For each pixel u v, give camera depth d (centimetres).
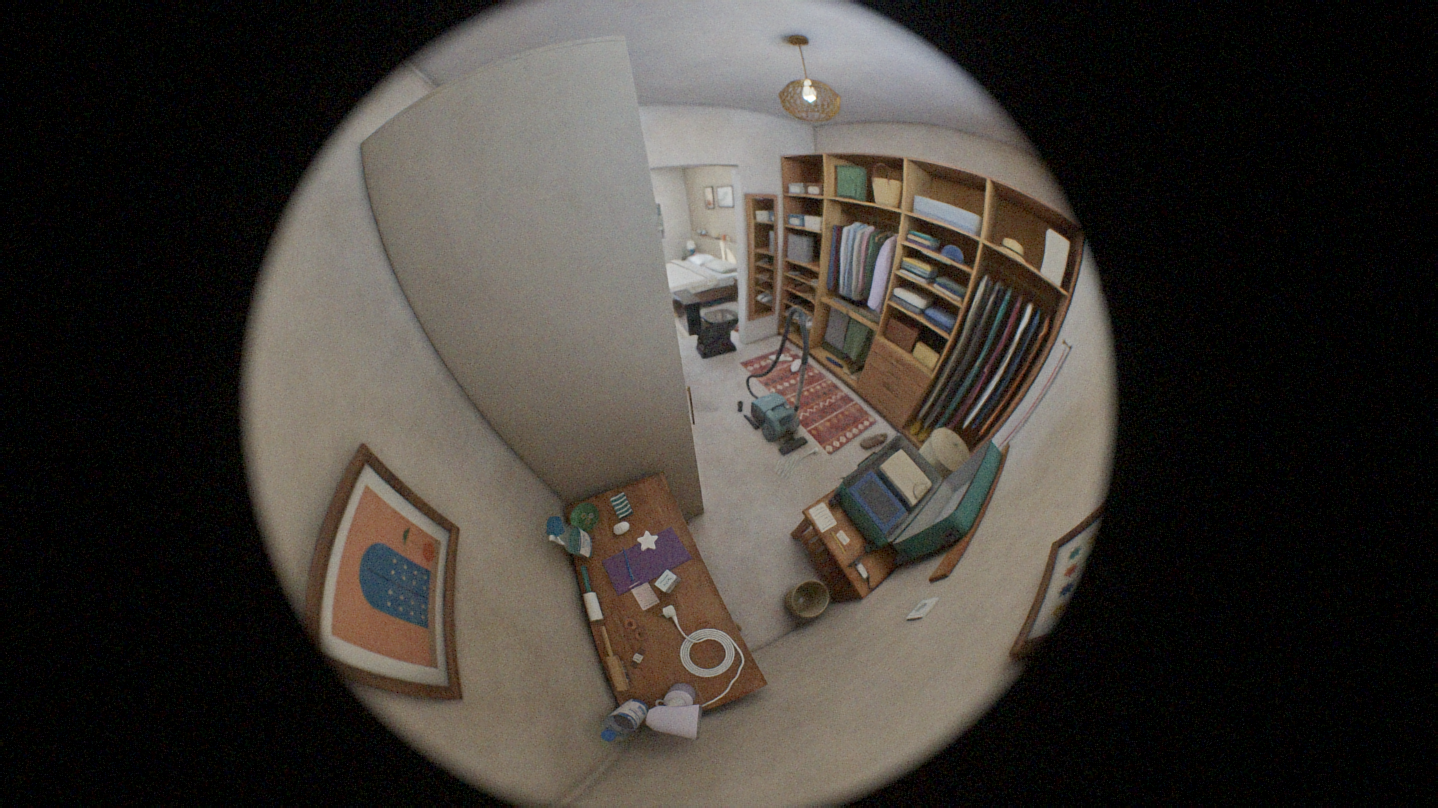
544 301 53.5
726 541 154.6
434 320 42.4
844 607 86.9
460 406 53.6
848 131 118.5
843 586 106.6
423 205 25.3
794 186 181.1
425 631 14.0
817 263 231.1
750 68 59.1
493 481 58.0
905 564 77.3
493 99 16.8
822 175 182.9
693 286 373.6
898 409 176.7
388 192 17.4
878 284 156.2
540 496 83.7
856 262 172.3
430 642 13.4
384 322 27.9
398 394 31.0
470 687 13.6
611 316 63.2
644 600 68.8
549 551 70.3
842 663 37.2
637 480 114.7
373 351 24.7
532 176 34.0
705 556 149.0
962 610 18.6
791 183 181.5
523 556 55.0
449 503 37.3
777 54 39.6
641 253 55.4
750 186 187.3
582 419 80.7
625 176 41.6
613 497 98.1
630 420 89.2
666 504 95.3
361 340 21.3
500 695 17.0
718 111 126.8
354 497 13.9
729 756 15.8
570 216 43.5
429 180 22.4
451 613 20.8
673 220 504.5
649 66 57.8
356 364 20.1
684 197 473.5
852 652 39.9
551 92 21.4
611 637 59.2
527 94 19.5
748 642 103.0
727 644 54.6
